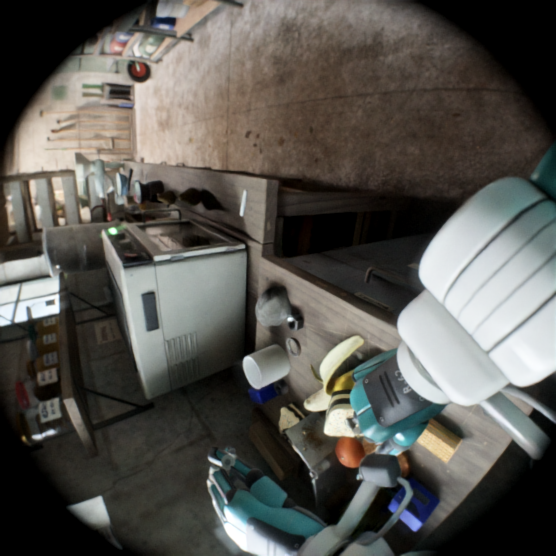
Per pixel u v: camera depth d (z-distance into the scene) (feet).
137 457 2.082
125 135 15.602
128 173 6.112
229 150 7.288
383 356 0.574
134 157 16.323
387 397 0.509
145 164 4.749
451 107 3.066
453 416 1.001
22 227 6.078
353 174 4.432
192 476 2.006
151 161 13.391
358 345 1.296
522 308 0.239
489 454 0.898
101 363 3.036
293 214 2.498
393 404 0.495
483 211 0.273
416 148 3.545
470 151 3.033
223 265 2.300
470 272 0.282
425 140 3.424
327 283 1.518
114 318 3.918
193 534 1.614
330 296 1.413
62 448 2.007
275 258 1.843
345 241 3.908
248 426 2.500
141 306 1.976
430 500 1.091
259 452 2.265
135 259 1.887
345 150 4.451
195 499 1.844
